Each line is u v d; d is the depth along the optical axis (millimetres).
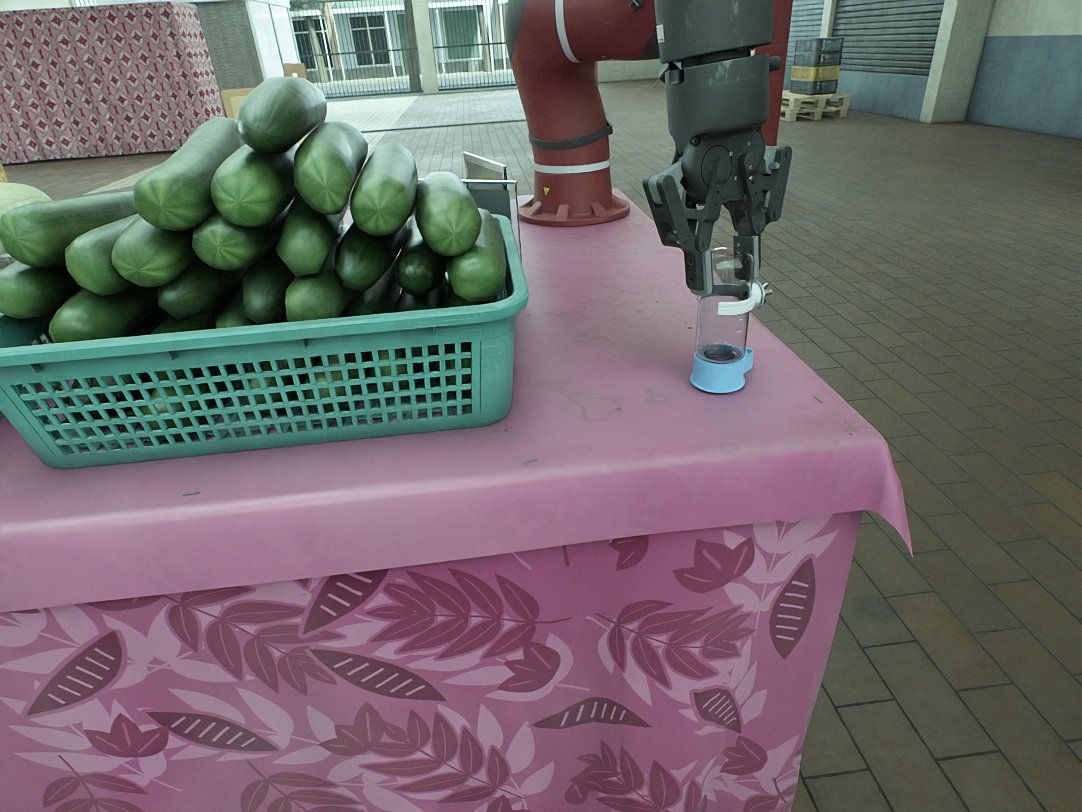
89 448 518
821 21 10142
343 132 549
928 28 7832
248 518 477
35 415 495
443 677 594
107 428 586
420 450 525
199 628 533
